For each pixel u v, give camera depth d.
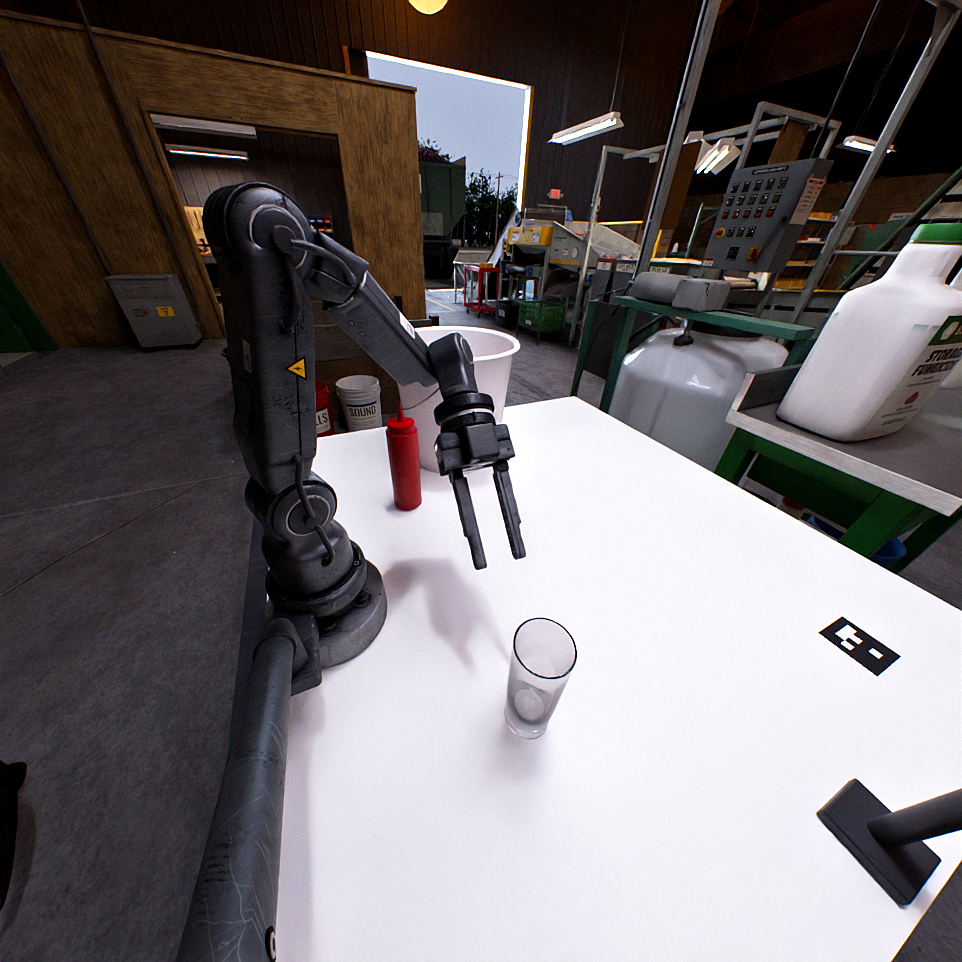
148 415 2.785
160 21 5.703
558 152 9.067
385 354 0.364
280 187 7.313
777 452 0.803
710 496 0.727
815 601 0.515
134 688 1.121
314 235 0.257
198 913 0.105
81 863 0.809
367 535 0.607
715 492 0.739
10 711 1.059
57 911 0.751
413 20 6.819
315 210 7.734
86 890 0.776
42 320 4.086
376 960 0.250
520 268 5.430
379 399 2.564
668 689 0.408
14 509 1.819
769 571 0.561
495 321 6.398
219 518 1.799
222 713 1.068
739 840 0.306
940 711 0.396
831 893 0.282
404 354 0.367
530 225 5.343
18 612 1.333
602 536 0.619
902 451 0.687
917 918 0.272
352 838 0.301
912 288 0.580
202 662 1.194
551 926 0.265
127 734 1.018
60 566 1.519
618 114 4.098
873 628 0.481
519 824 0.311
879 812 0.314
